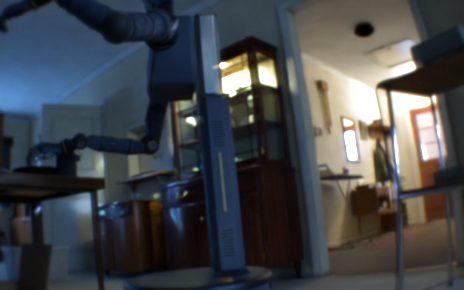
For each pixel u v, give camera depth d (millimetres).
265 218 2420
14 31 3556
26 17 3354
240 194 2537
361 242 4734
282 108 2867
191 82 1421
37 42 3894
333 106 5392
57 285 2942
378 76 6066
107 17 978
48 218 4113
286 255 2504
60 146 1556
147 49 4184
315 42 4688
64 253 3305
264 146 2605
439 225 5111
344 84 5875
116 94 4528
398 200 1391
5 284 1136
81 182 1631
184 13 3747
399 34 4530
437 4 2137
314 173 2738
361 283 2093
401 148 6591
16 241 5565
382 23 4231
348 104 5818
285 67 2932
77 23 3667
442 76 1382
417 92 1581
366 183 5456
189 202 2854
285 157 2834
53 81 5029
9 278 3056
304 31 4376
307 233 2677
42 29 3647
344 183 5159
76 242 4204
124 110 4372
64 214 4214
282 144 2862
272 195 2522
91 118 4615
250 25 3206
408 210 6385
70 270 4090
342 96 5711
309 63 5129
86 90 5085
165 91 1481
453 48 1204
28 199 2093
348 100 5853
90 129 4585
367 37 4604
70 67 4676
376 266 2615
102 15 983
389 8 3875
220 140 1413
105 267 3532
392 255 3032
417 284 1750
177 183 2937
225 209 1362
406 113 6564
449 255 1538
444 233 3884
